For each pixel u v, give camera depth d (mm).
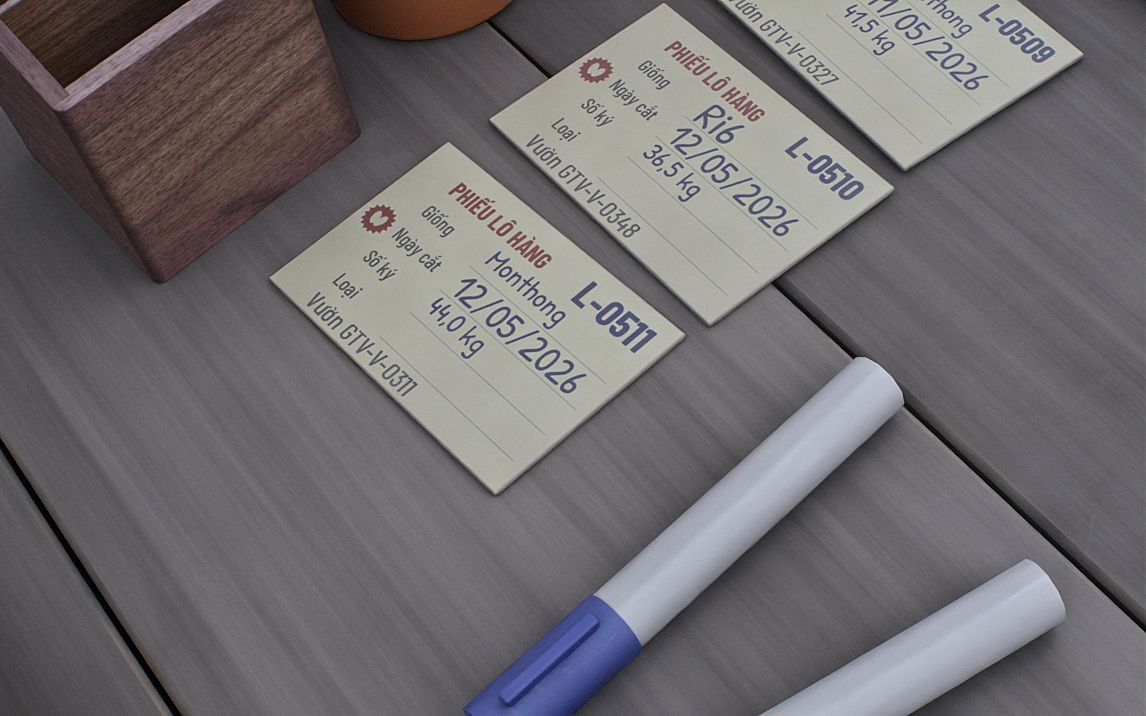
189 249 515
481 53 549
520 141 524
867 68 521
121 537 470
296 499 469
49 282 523
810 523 444
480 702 410
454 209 513
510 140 526
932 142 502
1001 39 520
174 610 456
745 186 503
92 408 495
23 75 454
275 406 487
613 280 491
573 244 500
